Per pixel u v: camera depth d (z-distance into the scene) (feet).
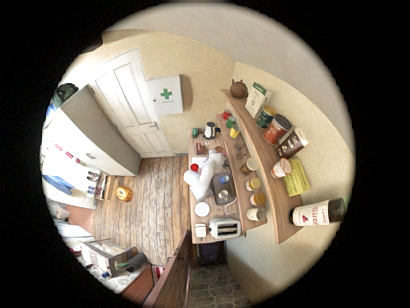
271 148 1.215
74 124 1.466
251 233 1.950
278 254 0.844
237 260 2.319
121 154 4.529
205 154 3.949
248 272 1.426
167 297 0.472
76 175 3.259
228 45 0.941
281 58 0.388
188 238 4.347
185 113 3.954
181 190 5.863
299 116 0.797
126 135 4.588
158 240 4.142
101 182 5.367
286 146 0.925
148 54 1.610
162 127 4.533
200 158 3.842
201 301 0.934
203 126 4.744
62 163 2.160
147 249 3.723
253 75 1.525
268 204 1.536
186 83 2.753
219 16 0.234
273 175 0.963
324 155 0.495
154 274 2.783
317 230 0.383
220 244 4.068
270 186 0.922
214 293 1.295
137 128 4.311
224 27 0.399
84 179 3.956
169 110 3.261
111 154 3.689
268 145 1.243
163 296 0.412
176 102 2.999
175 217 4.982
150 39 1.198
